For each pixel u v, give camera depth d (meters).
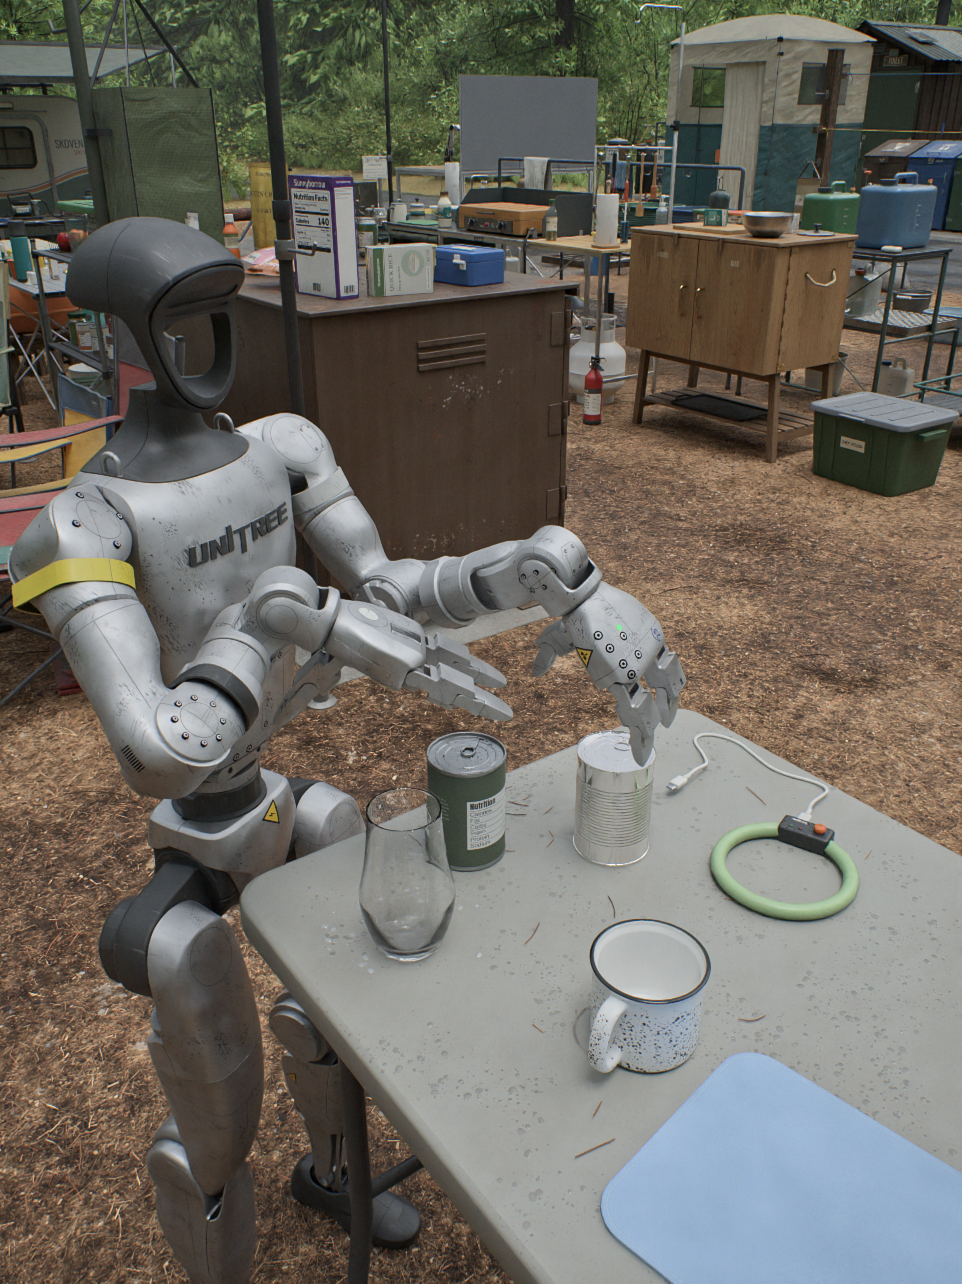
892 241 5.126
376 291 2.770
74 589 0.794
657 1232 0.694
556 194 6.014
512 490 3.145
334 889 1.010
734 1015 0.867
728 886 0.994
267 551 0.970
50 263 4.943
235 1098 1.069
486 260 2.932
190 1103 1.075
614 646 0.923
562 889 1.009
